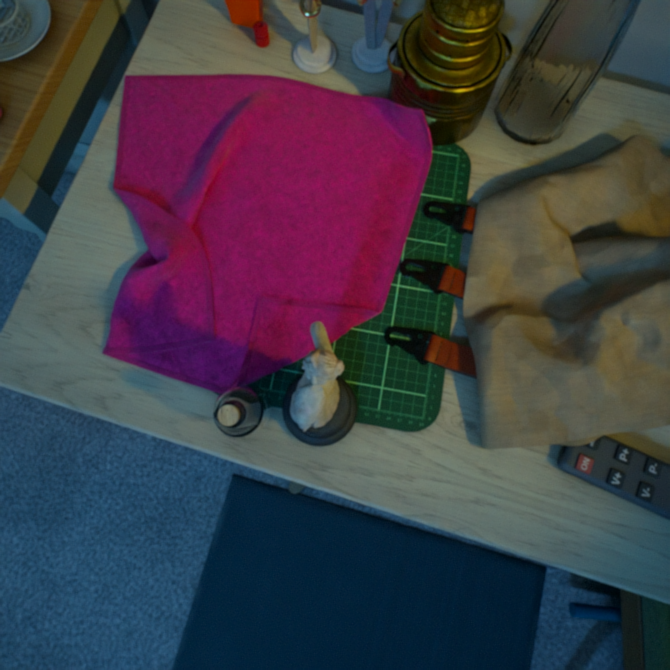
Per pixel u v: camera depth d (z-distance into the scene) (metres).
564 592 1.123
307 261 0.529
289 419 0.480
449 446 0.491
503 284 0.515
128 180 0.553
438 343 0.505
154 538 1.143
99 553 1.134
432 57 0.486
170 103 0.577
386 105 0.559
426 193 0.551
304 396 0.337
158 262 0.517
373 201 0.546
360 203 0.545
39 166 0.617
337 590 1.117
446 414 0.498
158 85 0.583
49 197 0.638
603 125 0.577
